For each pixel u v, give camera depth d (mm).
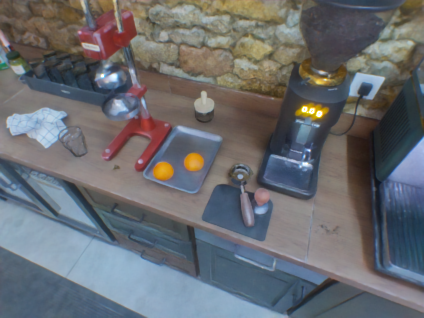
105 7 1028
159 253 1321
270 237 732
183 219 778
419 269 578
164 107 1119
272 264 853
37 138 984
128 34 660
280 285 987
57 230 1708
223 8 864
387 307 772
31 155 947
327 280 842
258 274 988
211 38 980
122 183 860
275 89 1034
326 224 756
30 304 1422
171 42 1054
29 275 1522
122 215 953
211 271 1219
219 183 855
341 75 630
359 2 465
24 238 1675
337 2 470
